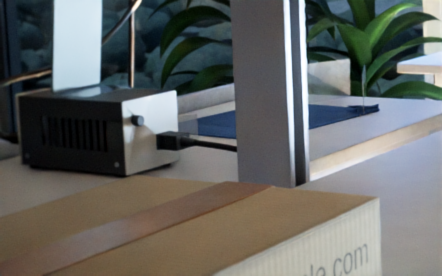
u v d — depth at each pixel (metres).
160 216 0.934
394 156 1.522
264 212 0.942
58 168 1.552
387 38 3.878
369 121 1.811
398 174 1.418
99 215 0.949
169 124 1.529
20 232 0.906
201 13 4.070
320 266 0.900
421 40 3.806
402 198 1.300
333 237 0.915
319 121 1.813
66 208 0.977
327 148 1.617
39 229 0.913
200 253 0.832
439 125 1.855
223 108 1.985
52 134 1.525
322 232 0.901
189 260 0.816
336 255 0.920
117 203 0.988
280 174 1.376
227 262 0.809
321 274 0.902
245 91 1.383
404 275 1.027
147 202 0.987
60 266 0.809
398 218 1.217
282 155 1.371
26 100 1.540
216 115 1.902
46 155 1.535
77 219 0.939
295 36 1.377
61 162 1.523
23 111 1.546
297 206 0.956
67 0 1.517
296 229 0.886
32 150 1.547
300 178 1.409
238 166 1.403
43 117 1.586
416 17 3.940
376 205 0.974
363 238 0.957
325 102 2.007
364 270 0.960
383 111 1.896
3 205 1.360
